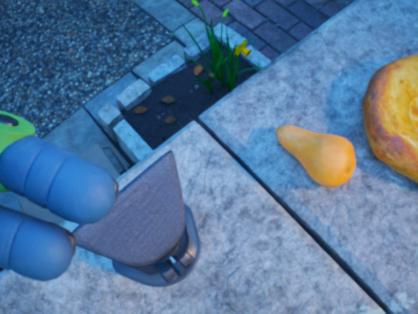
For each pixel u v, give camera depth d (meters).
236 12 2.023
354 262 0.563
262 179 0.634
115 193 0.106
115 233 0.474
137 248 0.485
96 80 1.964
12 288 0.602
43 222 0.100
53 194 0.095
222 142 0.675
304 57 0.703
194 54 1.801
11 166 0.095
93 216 0.098
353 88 0.667
